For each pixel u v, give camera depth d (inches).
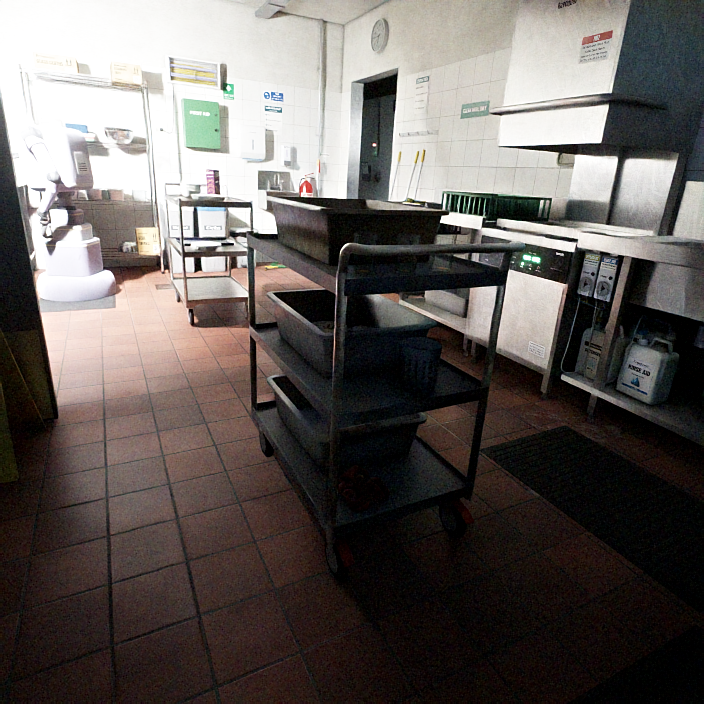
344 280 40.72
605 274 85.55
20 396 73.37
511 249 44.65
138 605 48.70
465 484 58.99
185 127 194.83
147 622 46.96
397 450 62.97
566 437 85.95
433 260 57.20
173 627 46.60
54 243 147.94
